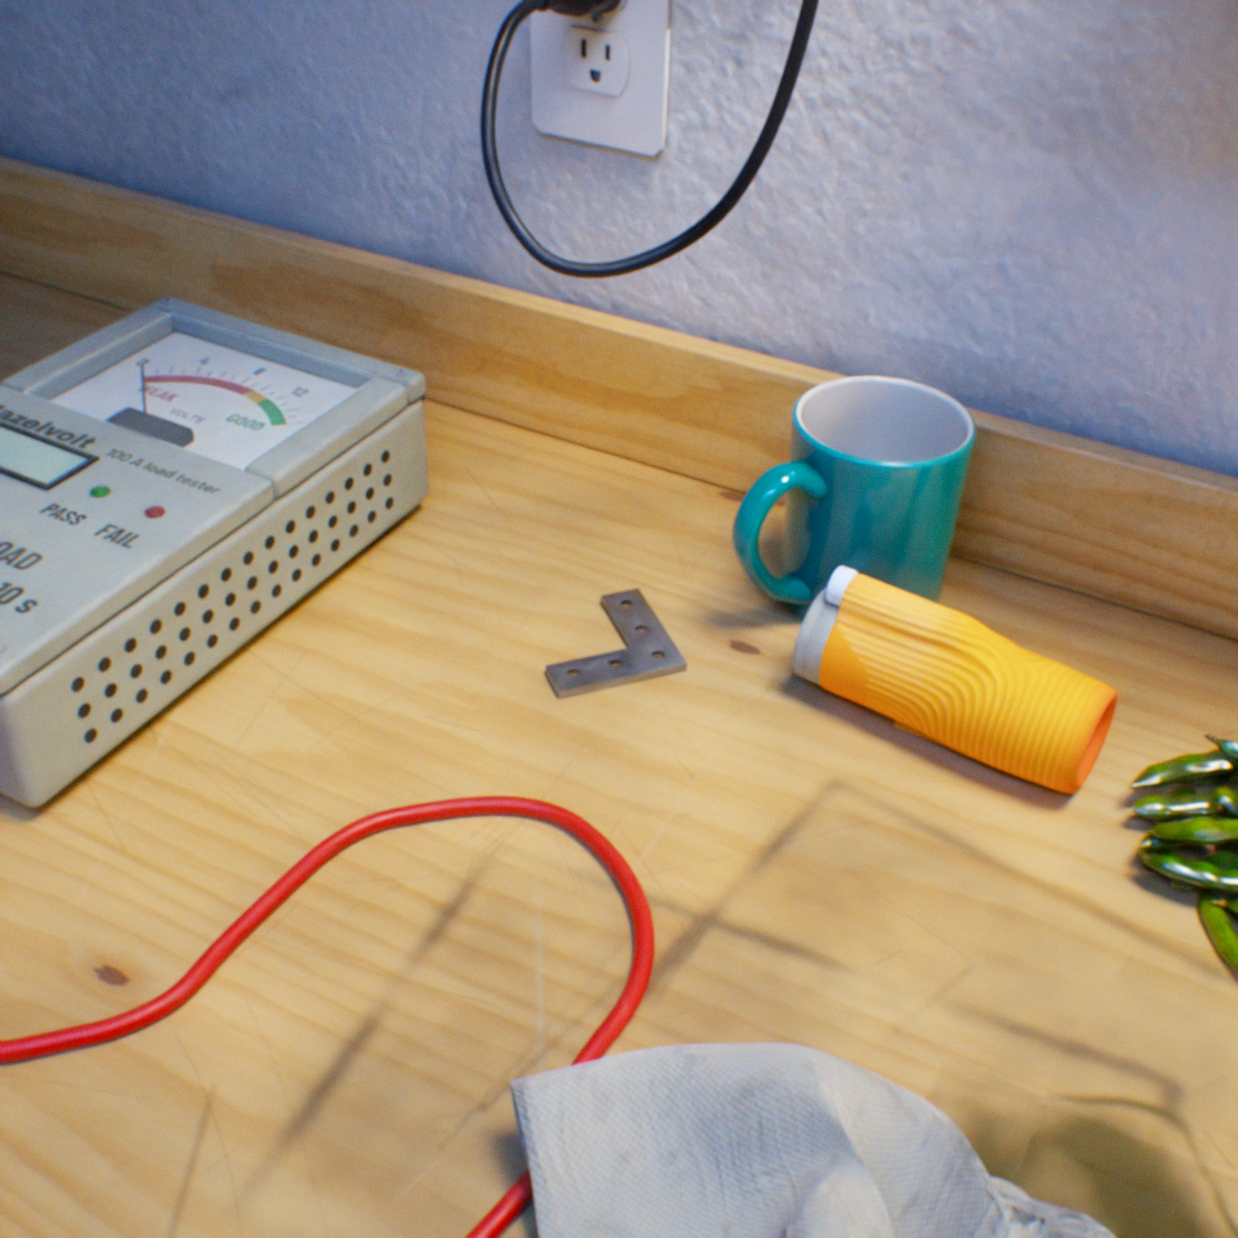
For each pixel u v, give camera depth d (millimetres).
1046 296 667
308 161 827
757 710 642
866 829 587
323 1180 460
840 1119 436
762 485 634
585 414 802
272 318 875
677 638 681
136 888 553
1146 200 625
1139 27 591
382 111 785
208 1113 478
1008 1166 470
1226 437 662
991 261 671
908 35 635
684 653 672
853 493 635
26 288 953
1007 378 697
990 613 703
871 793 603
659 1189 450
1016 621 698
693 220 732
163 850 568
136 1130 472
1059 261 656
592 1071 457
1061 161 633
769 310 738
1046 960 537
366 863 566
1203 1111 488
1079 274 655
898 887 563
